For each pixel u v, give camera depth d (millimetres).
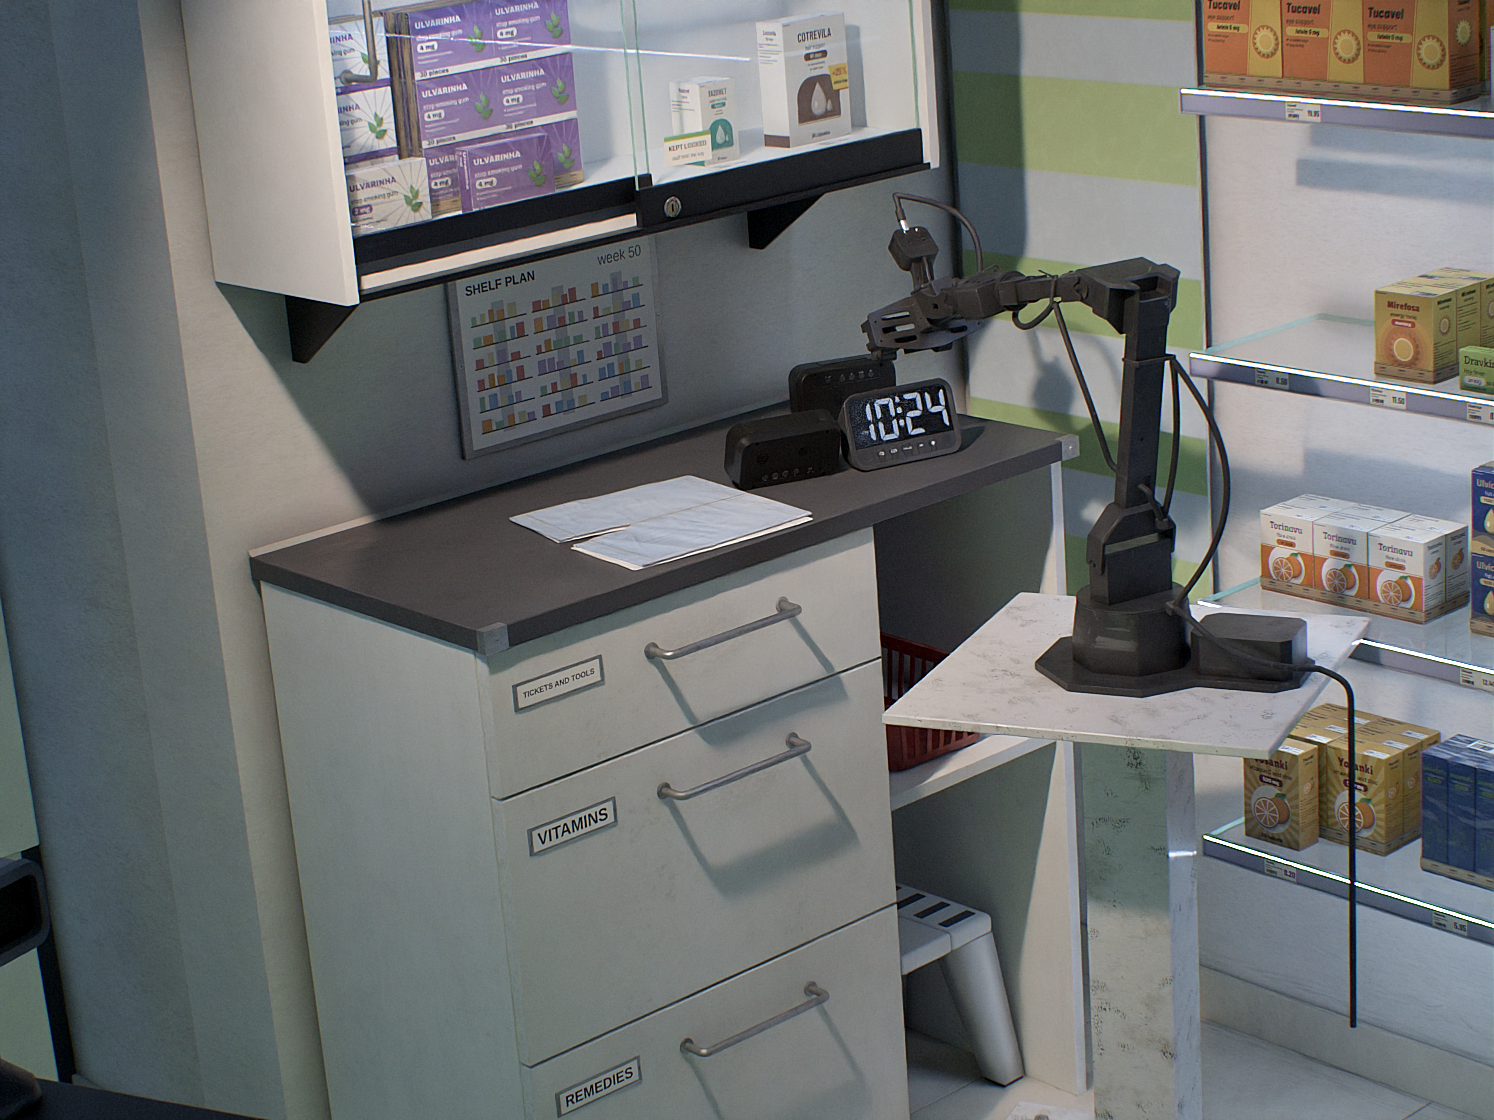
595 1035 3191
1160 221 3671
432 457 3459
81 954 3817
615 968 3193
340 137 2978
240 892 3429
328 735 3277
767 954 3348
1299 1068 3834
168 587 3370
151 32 3107
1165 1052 3297
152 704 3476
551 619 3035
